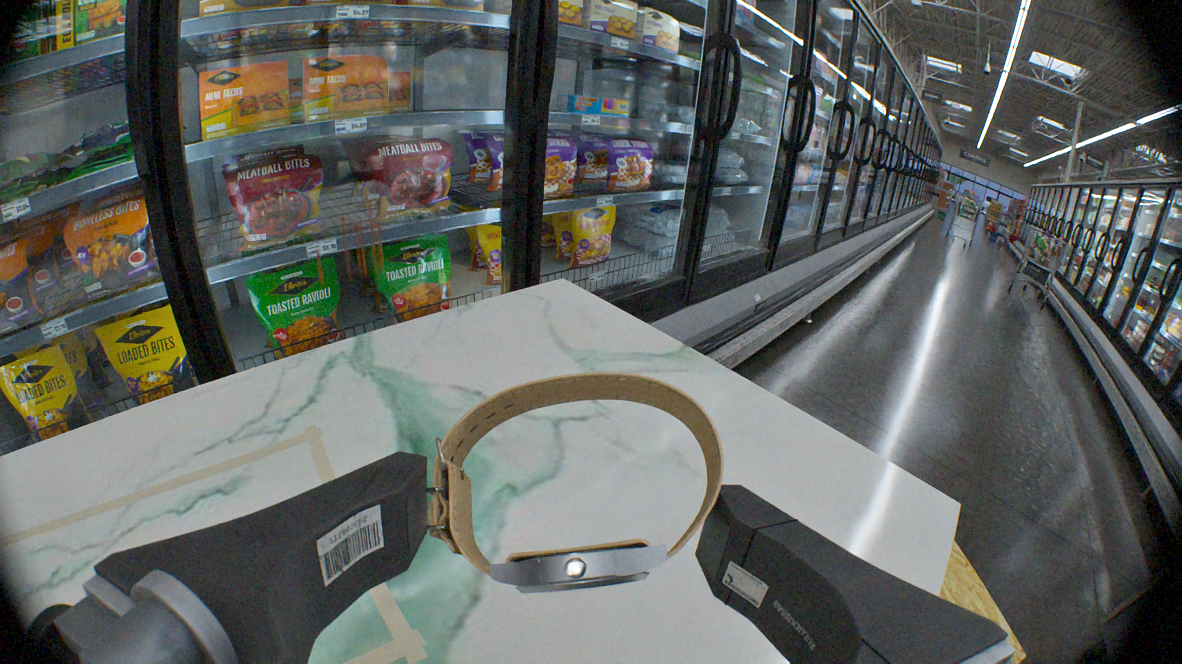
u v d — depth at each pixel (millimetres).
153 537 225
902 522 328
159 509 252
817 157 2121
